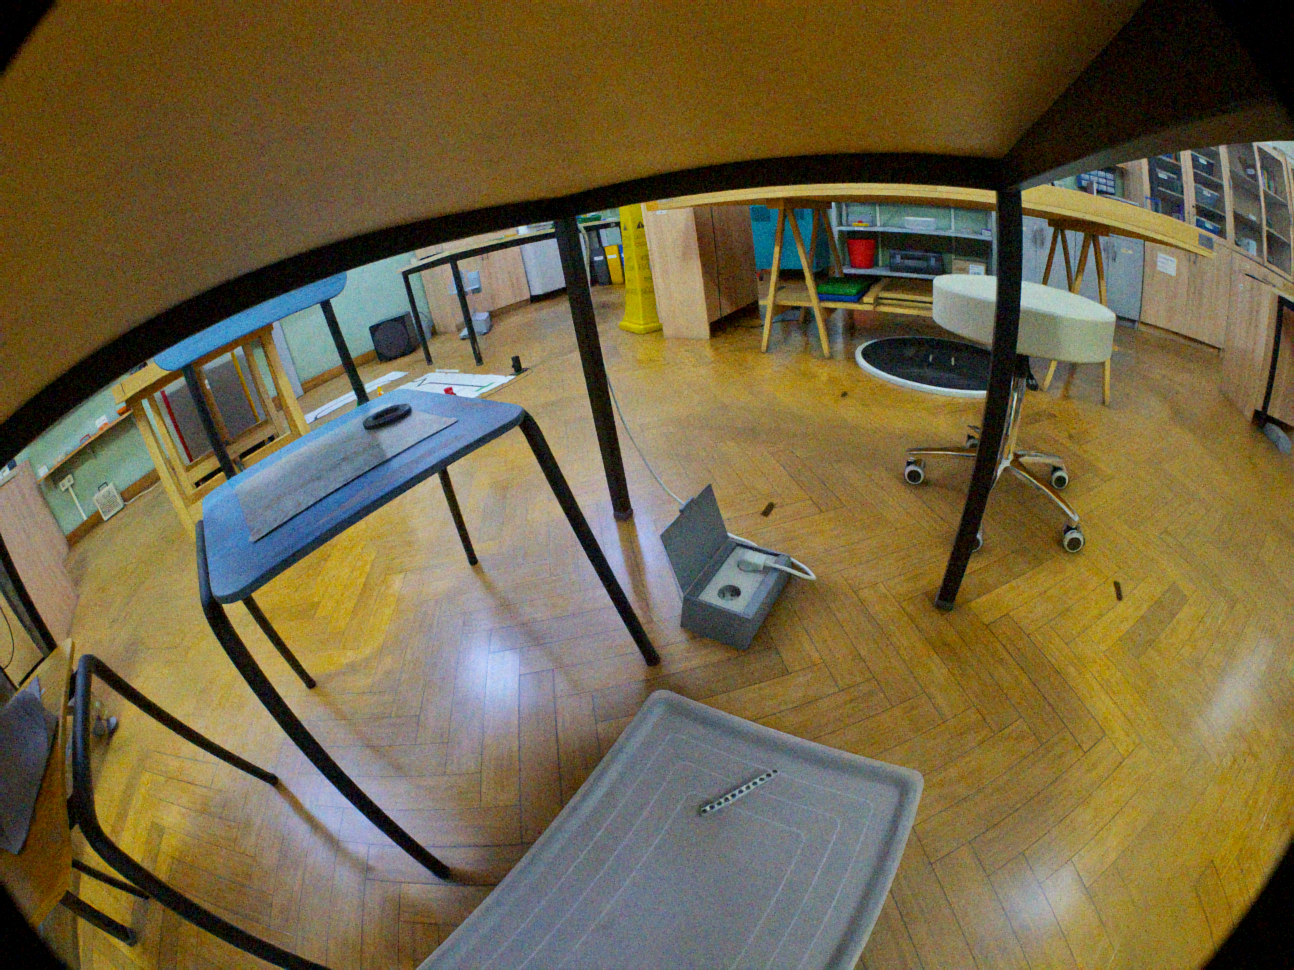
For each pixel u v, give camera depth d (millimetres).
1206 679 300
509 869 437
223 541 354
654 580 886
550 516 1136
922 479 973
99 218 69
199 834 390
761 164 520
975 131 236
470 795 536
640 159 440
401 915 363
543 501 1202
